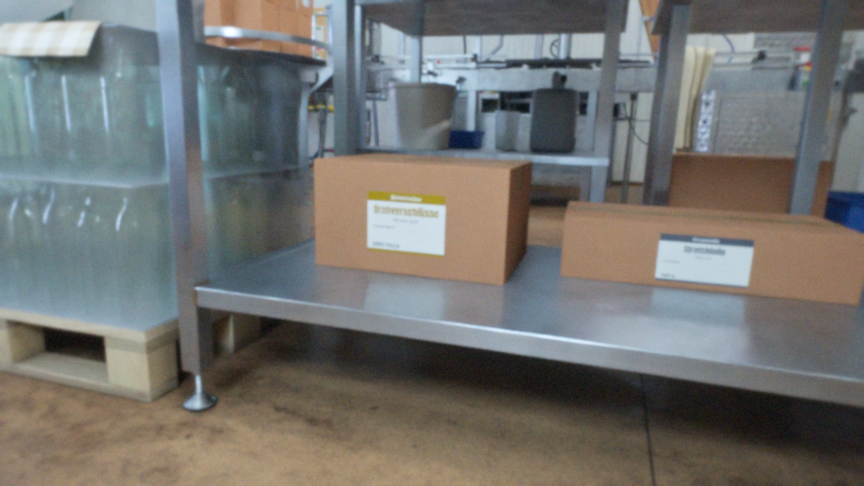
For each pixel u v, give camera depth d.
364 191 1.092
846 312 0.950
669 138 1.489
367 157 1.212
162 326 1.061
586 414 1.058
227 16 2.894
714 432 1.010
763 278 1.022
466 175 1.023
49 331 1.385
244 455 0.896
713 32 1.827
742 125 3.090
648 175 1.941
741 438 0.993
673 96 1.467
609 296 0.998
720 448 0.959
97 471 0.847
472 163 1.123
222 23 2.861
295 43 3.239
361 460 0.892
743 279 1.031
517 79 3.566
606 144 1.479
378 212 1.091
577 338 0.792
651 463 0.909
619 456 0.925
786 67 3.352
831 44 1.203
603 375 1.229
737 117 3.090
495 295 0.983
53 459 0.874
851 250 0.975
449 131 1.764
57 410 1.018
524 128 3.745
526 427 1.005
